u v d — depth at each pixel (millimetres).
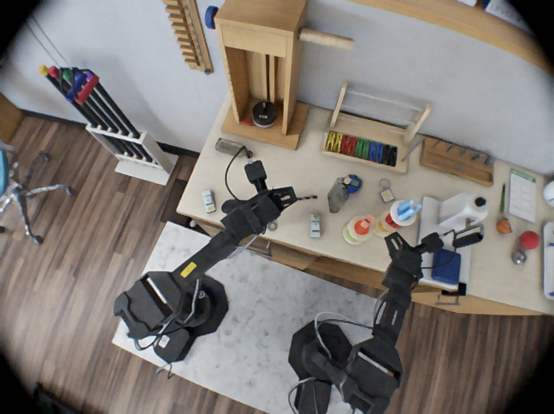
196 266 529
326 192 962
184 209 940
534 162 951
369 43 756
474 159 978
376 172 987
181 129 1606
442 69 752
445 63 730
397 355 490
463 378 1477
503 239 906
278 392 829
